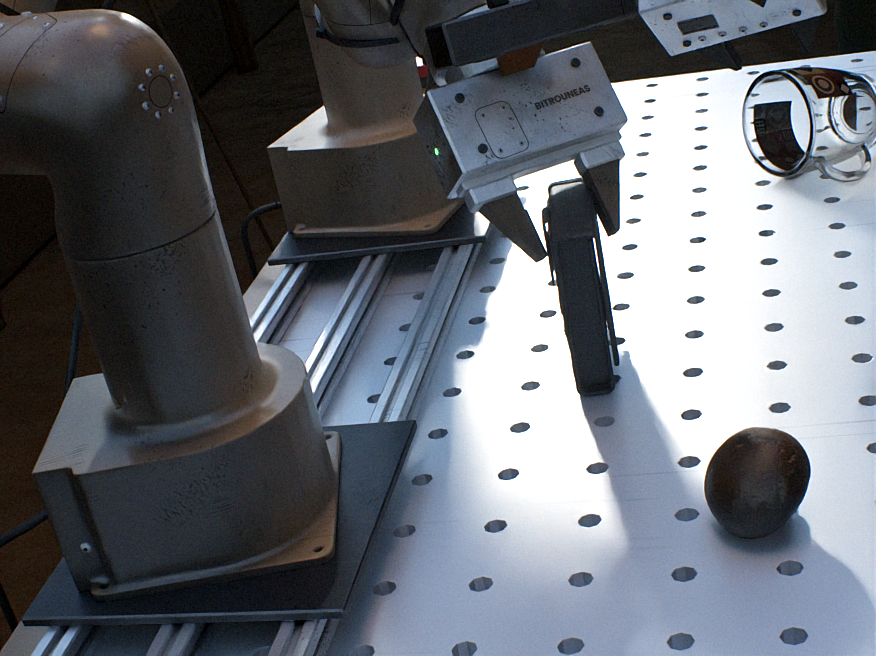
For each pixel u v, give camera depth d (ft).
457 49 2.503
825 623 2.000
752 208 3.444
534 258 2.743
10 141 2.078
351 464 2.524
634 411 2.664
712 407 2.619
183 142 2.087
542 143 2.729
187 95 2.101
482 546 2.358
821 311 2.879
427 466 2.633
